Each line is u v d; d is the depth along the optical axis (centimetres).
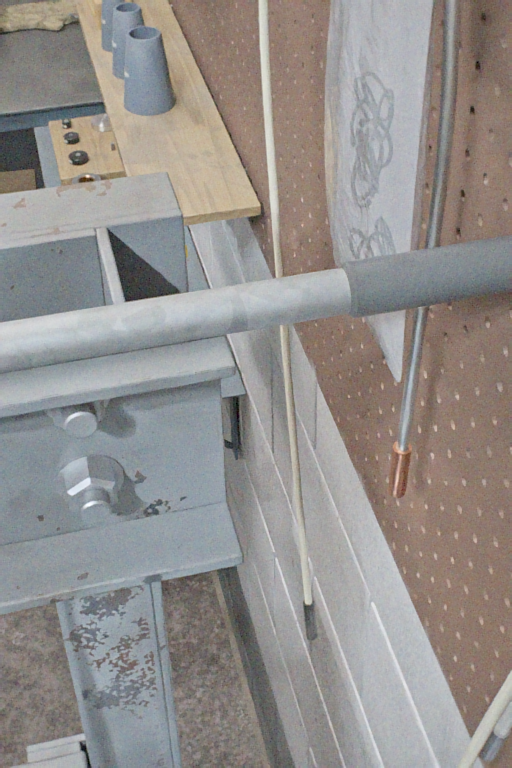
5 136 373.5
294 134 98.6
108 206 57.7
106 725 71.0
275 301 48.8
